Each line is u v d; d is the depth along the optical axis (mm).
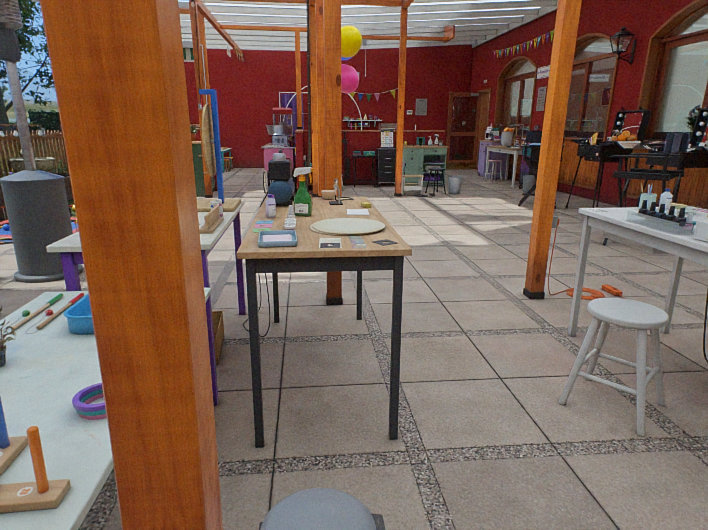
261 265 1667
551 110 3122
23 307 1674
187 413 568
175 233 510
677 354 2651
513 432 1963
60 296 1749
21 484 837
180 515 605
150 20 454
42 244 3739
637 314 1999
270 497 1627
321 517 1031
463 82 13835
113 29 453
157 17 457
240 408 2114
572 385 2130
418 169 9680
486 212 6931
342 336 2834
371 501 1599
